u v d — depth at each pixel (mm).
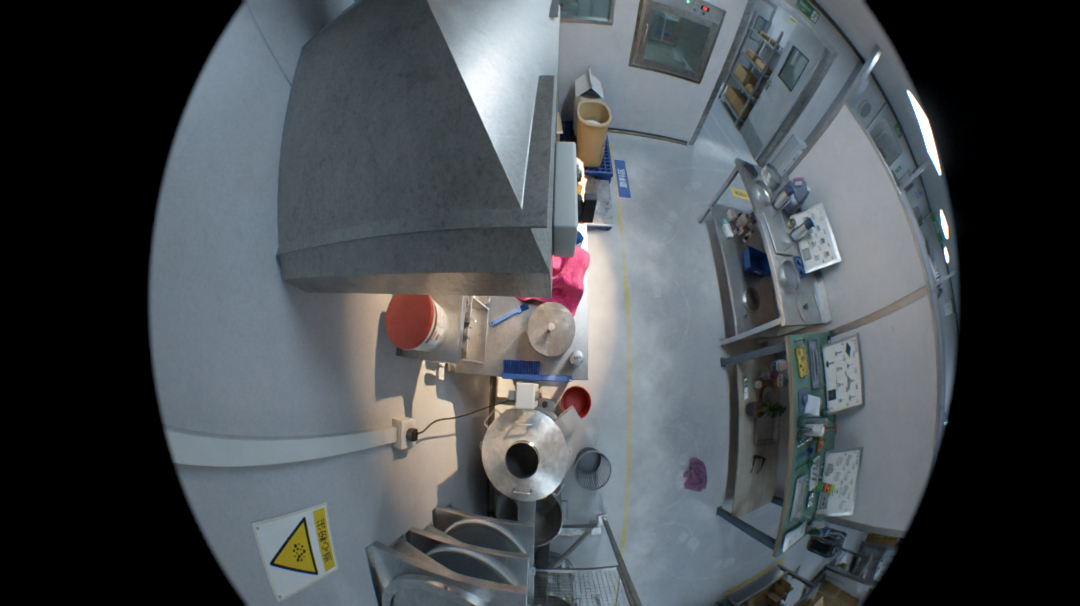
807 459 788
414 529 579
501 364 1070
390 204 229
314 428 309
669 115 2243
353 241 239
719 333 1880
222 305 119
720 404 1706
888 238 427
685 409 1715
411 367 748
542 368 1064
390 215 232
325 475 305
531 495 933
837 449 713
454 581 363
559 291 1114
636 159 2437
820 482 689
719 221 1898
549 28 401
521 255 240
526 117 263
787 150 1972
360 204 228
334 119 198
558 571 911
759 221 1285
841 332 894
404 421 620
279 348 246
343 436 375
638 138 2548
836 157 768
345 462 380
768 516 1309
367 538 367
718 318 1919
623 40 1557
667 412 1717
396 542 478
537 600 696
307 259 246
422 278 261
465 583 363
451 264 244
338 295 420
